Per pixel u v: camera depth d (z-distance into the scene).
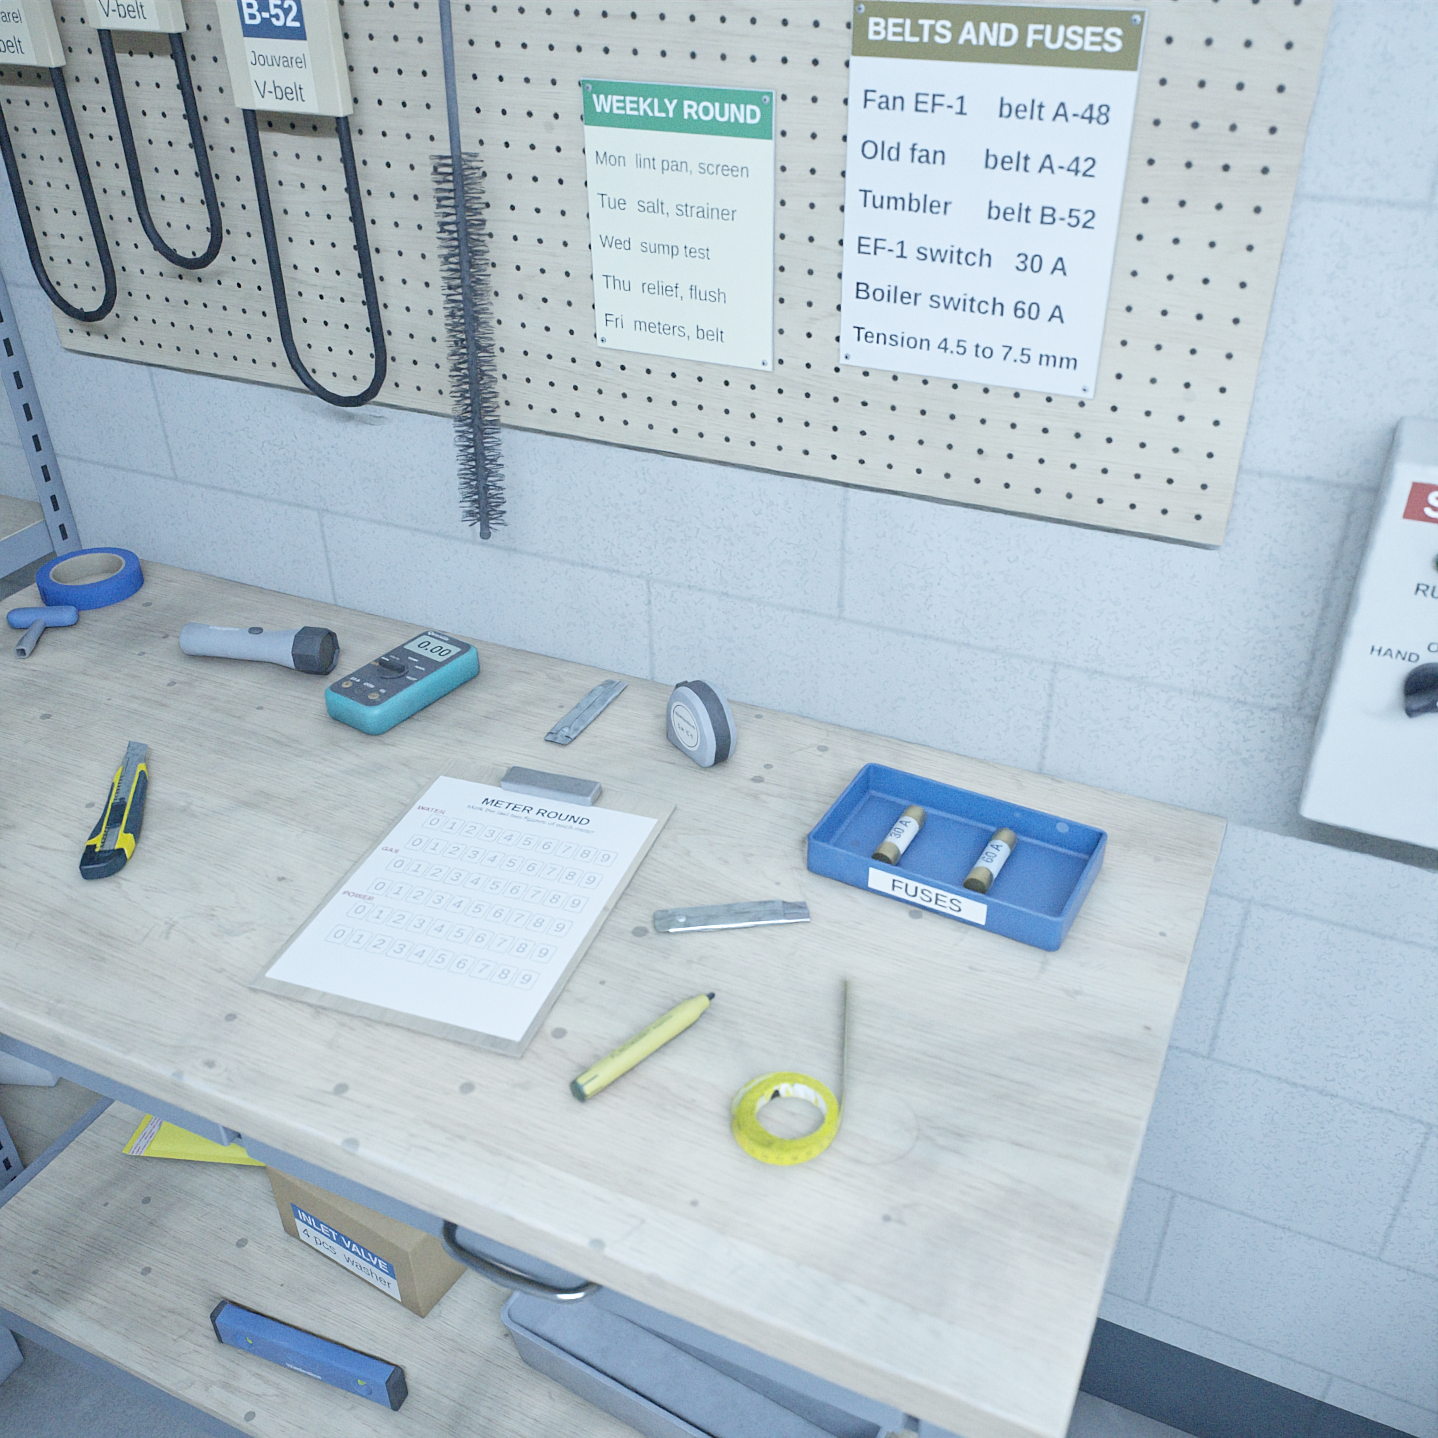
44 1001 1.052
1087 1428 1.689
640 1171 0.914
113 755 1.328
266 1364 1.506
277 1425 1.449
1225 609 1.135
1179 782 1.235
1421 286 0.958
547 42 1.117
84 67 1.327
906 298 1.096
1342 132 0.931
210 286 1.398
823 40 1.026
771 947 1.093
